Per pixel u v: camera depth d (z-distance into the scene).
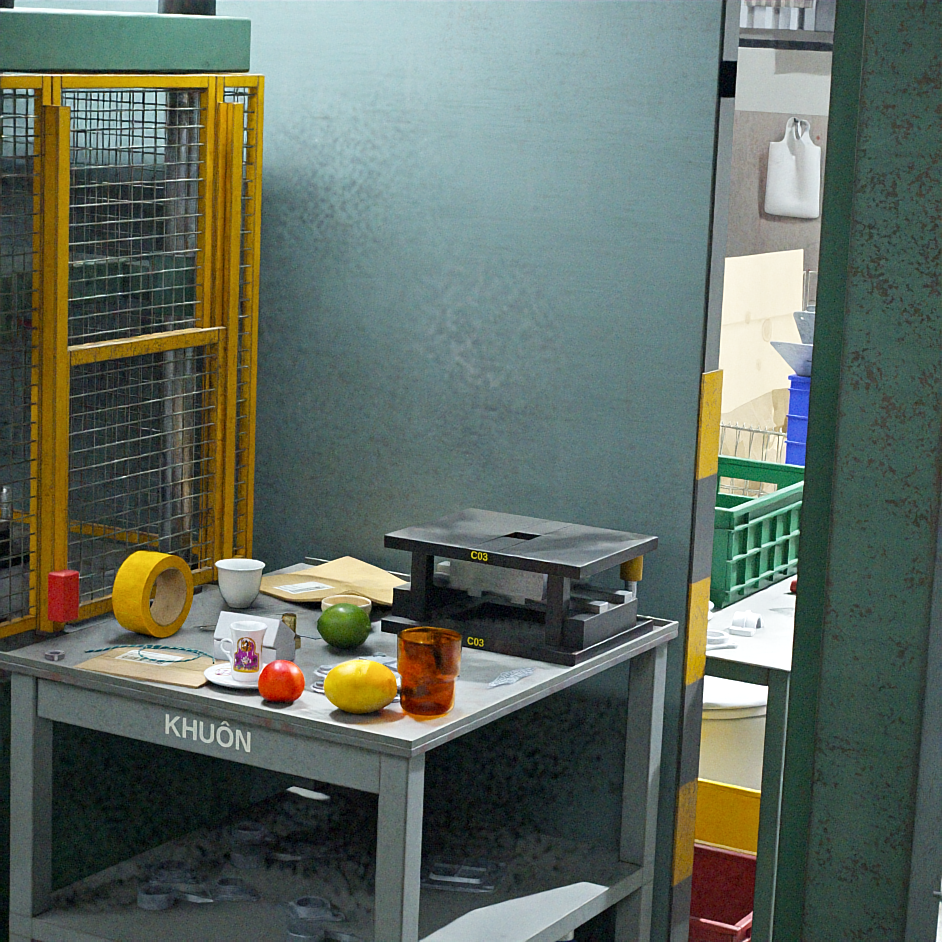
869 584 1.066
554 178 3.458
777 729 3.492
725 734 4.423
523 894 3.319
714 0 3.297
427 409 3.618
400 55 3.557
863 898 1.088
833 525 1.070
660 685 3.420
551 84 3.439
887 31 1.027
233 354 3.516
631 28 3.365
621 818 3.456
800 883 1.183
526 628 3.390
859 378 1.055
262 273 3.734
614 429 3.465
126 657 3.137
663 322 3.403
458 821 3.609
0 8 3.090
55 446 3.193
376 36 3.573
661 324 3.405
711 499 3.456
